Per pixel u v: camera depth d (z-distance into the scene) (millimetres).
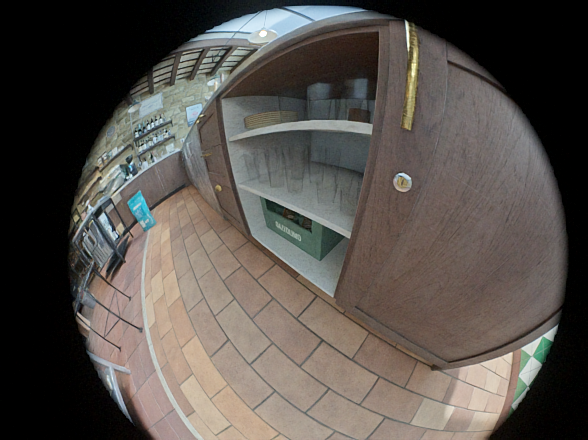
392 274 264
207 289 621
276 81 197
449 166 97
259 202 677
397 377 382
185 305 535
